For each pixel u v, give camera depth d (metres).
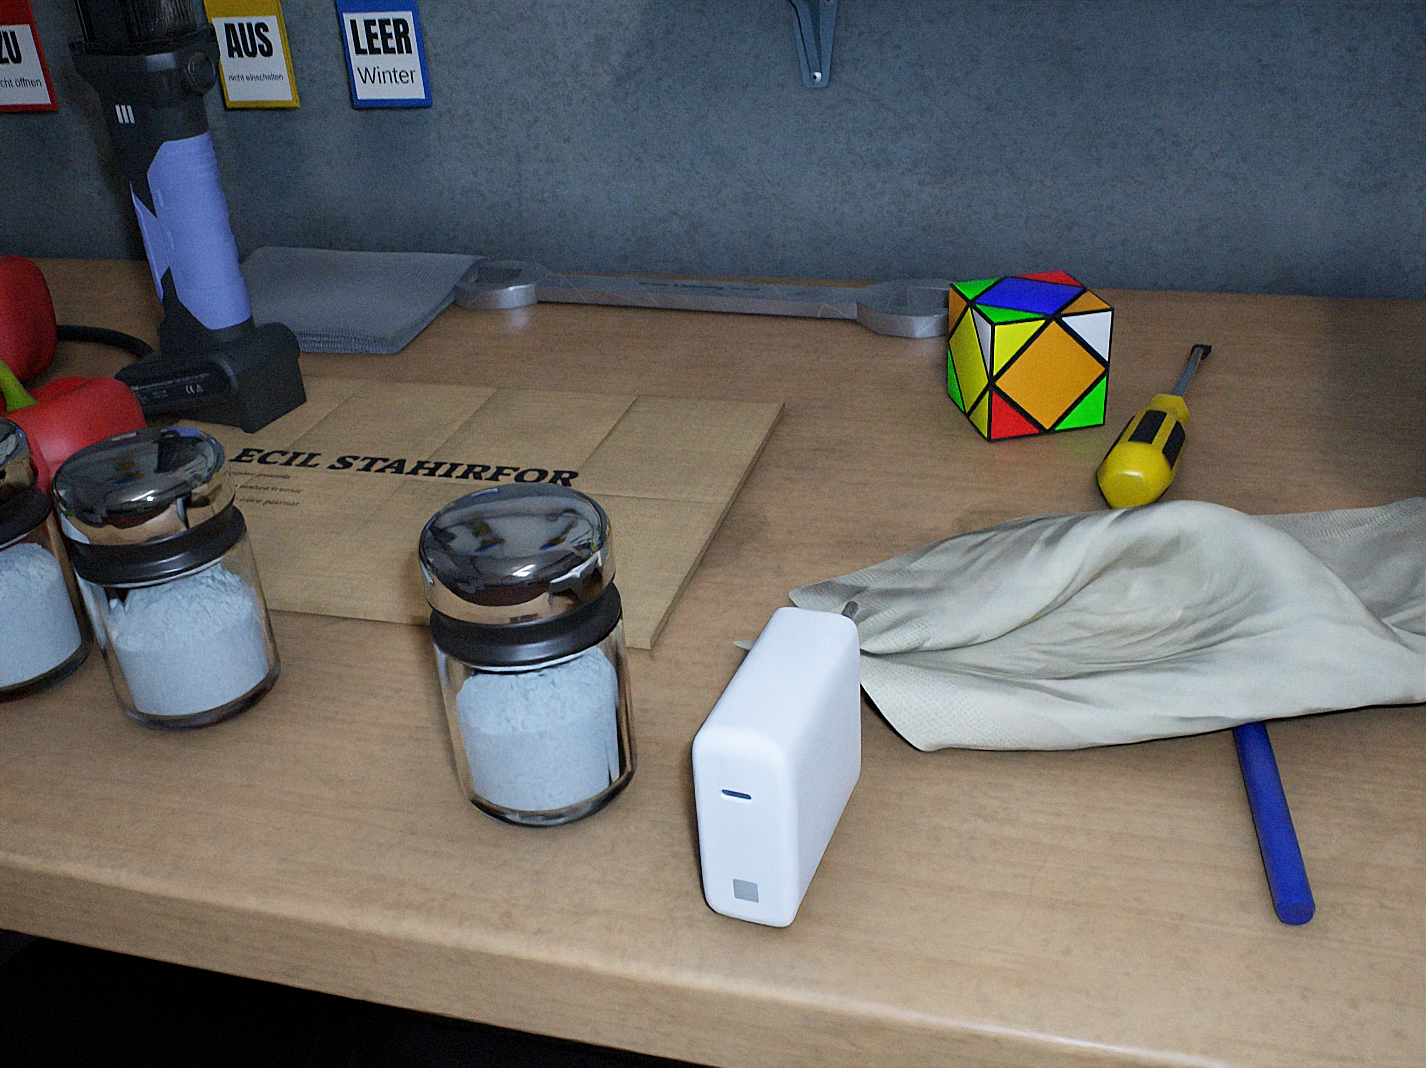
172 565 0.439
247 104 0.830
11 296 0.727
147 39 0.596
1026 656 0.474
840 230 0.835
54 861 0.418
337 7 0.785
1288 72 0.726
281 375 0.686
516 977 0.381
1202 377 0.676
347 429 0.674
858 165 0.813
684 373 0.721
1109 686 0.426
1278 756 0.425
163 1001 1.073
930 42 0.768
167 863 0.414
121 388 0.566
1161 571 0.478
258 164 0.921
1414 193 0.738
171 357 0.679
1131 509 0.468
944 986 0.355
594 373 0.729
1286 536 0.444
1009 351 0.606
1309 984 0.347
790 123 0.812
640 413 0.669
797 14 0.776
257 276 0.870
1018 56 0.759
